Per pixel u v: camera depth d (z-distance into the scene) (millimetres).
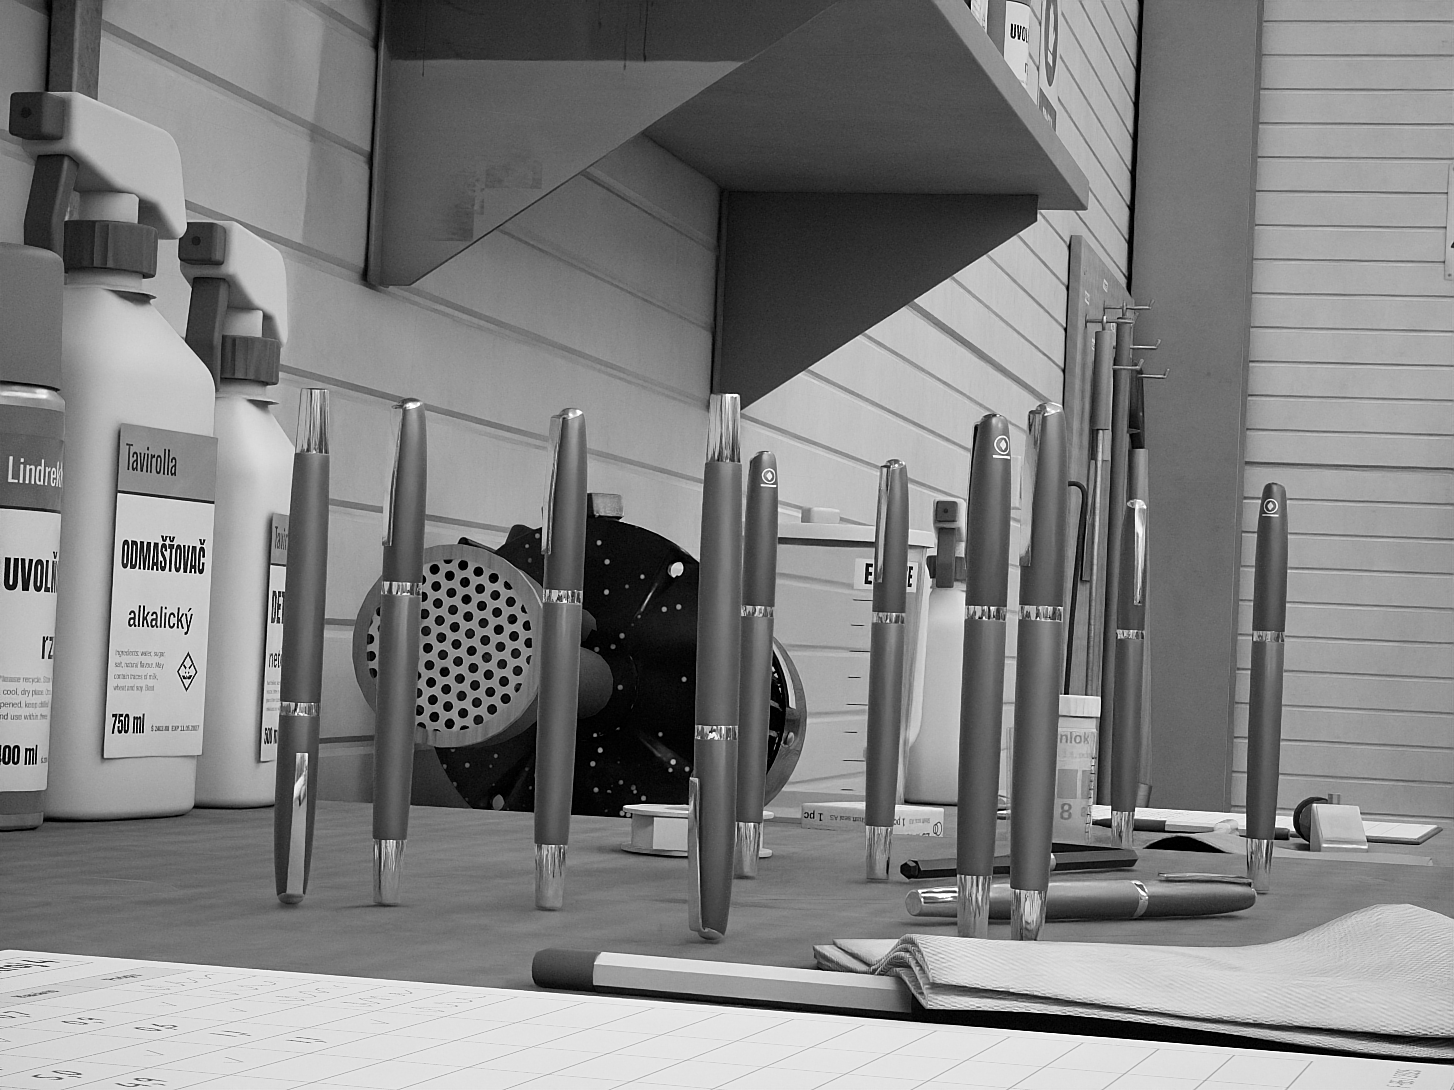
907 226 2436
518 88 1661
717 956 751
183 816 1197
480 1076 497
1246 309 5686
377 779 845
